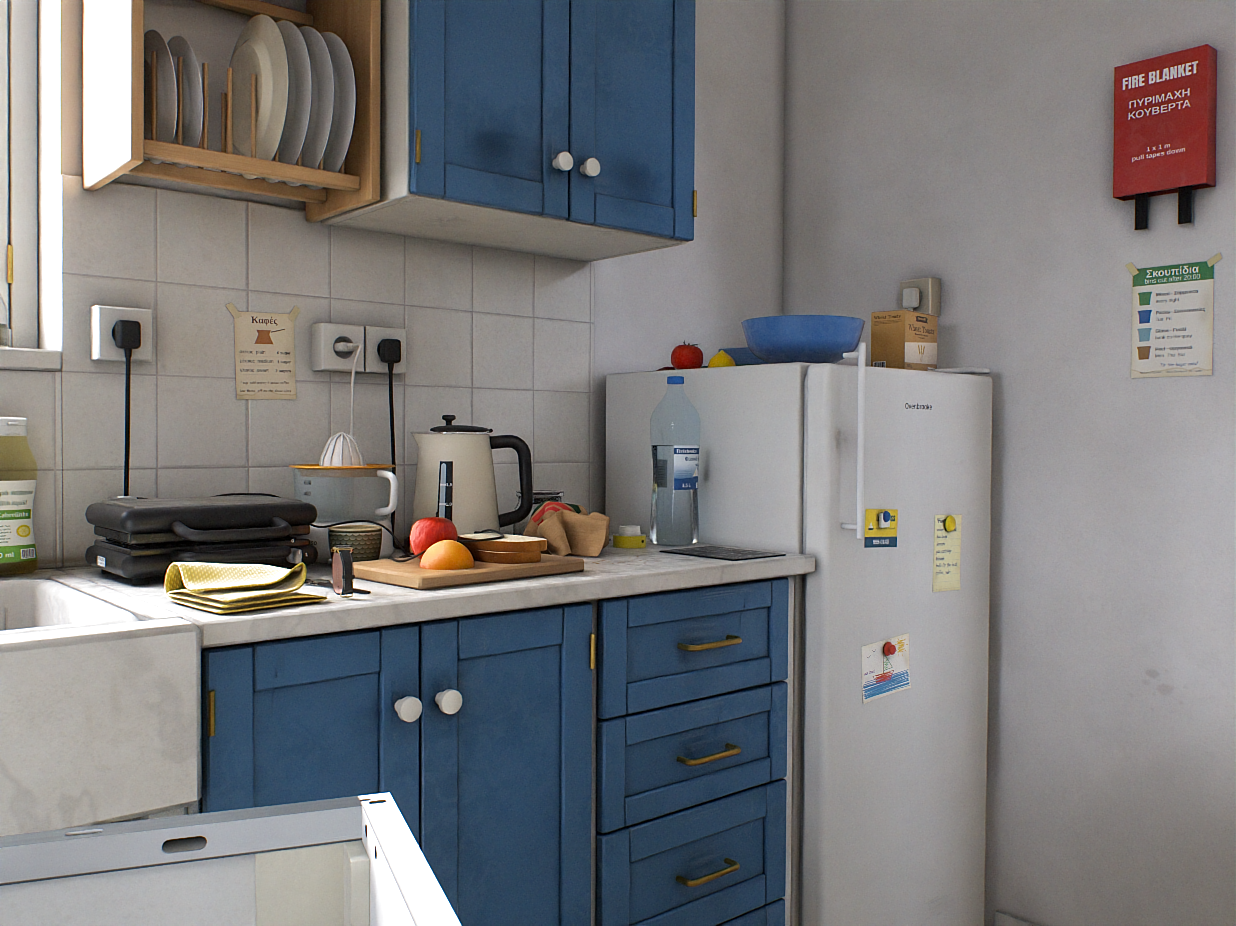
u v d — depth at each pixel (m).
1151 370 2.051
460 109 1.724
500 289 2.160
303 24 1.842
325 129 1.655
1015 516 2.267
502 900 1.476
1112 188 2.104
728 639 1.710
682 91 2.038
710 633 1.734
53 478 1.628
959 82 2.354
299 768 1.277
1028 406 2.242
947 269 2.383
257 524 1.548
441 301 2.071
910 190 2.452
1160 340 2.037
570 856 1.545
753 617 1.801
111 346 1.639
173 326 1.741
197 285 1.765
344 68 1.675
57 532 1.634
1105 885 2.129
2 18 1.693
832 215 2.619
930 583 2.083
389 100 1.716
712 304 2.574
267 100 1.614
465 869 1.435
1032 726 2.243
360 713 1.329
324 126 1.655
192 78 1.544
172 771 1.147
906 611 2.032
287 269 1.866
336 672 1.299
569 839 1.543
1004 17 2.271
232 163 1.591
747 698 1.785
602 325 2.349
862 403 1.857
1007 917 2.278
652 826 1.649
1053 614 2.206
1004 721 2.291
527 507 1.923
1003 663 2.291
